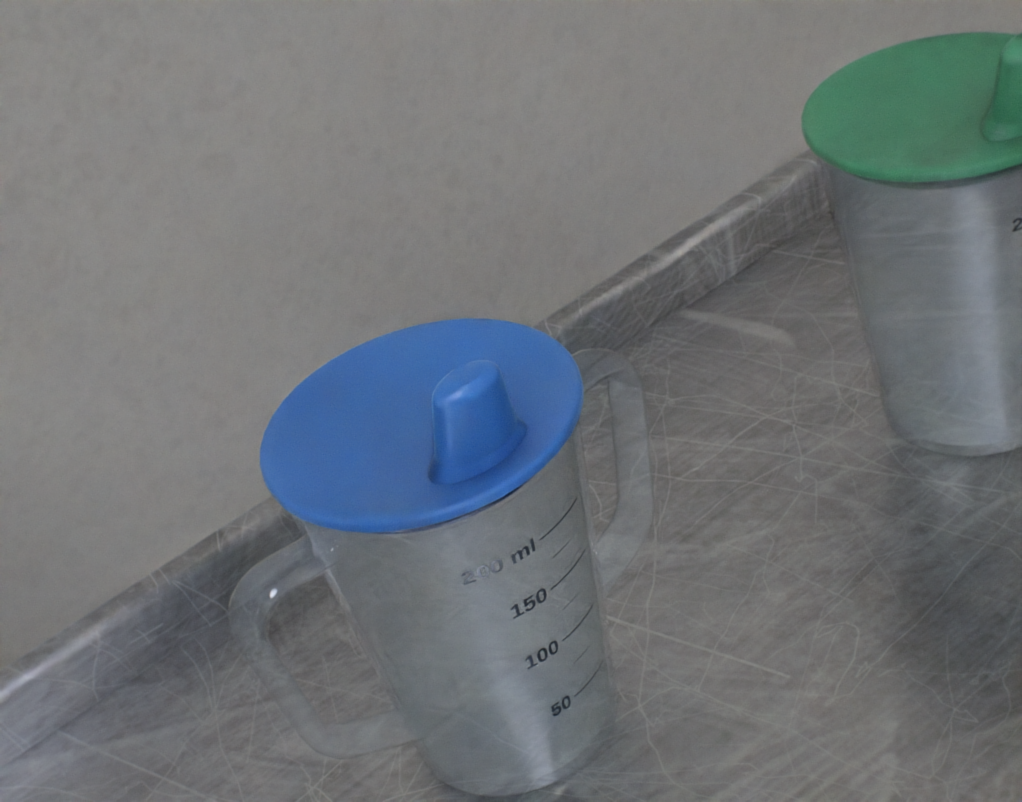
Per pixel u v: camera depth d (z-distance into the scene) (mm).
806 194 622
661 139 685
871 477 512
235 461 607
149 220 556
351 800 456
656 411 561
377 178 606
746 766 435
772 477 522
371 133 598
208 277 576
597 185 672
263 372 603
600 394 575
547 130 647
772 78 713
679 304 601
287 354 606
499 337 428
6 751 494
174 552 604
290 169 583
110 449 574
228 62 555
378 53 589
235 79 559
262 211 581
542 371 412
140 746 490
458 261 641
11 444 551
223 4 547
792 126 730
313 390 427
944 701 438
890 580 476
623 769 444
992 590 465
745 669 462
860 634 463
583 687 432
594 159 666
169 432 587
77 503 573
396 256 622
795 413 544
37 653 497
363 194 604
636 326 592
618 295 583
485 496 379
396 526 379
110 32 527
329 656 502
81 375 559
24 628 576
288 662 504
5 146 518
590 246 680
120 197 547
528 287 667
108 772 484
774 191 613
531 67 633
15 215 527
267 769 472
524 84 633
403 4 589
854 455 521
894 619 464
